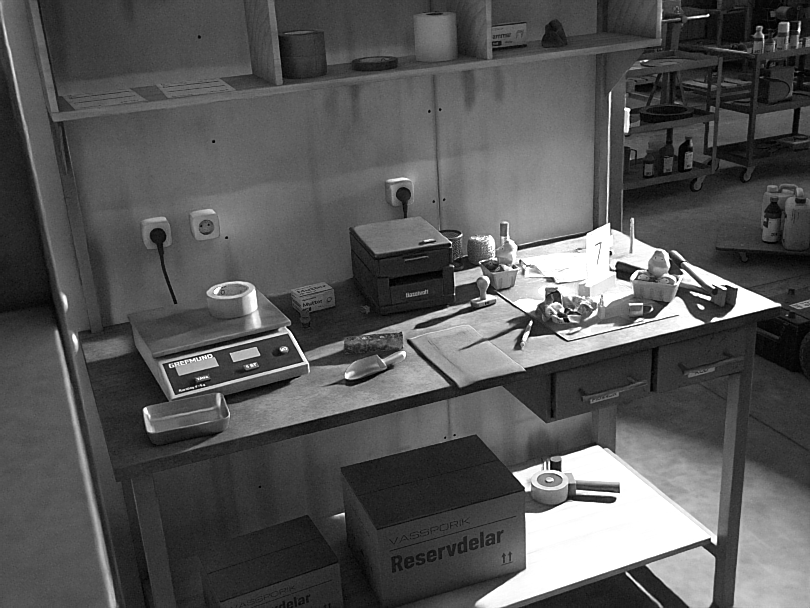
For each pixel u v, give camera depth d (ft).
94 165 7.540
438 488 8.091
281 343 6.901
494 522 8.036
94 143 7.486
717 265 16.647
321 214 8.400
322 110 8.096
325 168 8.275
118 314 8.003
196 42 7.529
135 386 6.869
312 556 7.818
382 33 8.077
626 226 18.914
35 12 6.243
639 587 9.021
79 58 7.247
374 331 7.520
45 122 7.303
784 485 10.421
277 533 8.139
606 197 9.305
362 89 8.170
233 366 6.681
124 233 7.802
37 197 1.314
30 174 1.301
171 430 6.018
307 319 7.608
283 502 9.223
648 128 19.542
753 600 8.773
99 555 0.868
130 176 7.672
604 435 10.154
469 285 8.315
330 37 7.919
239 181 8.024
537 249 9.075
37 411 1.136
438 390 6.559
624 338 7.129
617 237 9.257
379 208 8.594
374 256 7.569
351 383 6.709
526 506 9.195
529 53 7.750
